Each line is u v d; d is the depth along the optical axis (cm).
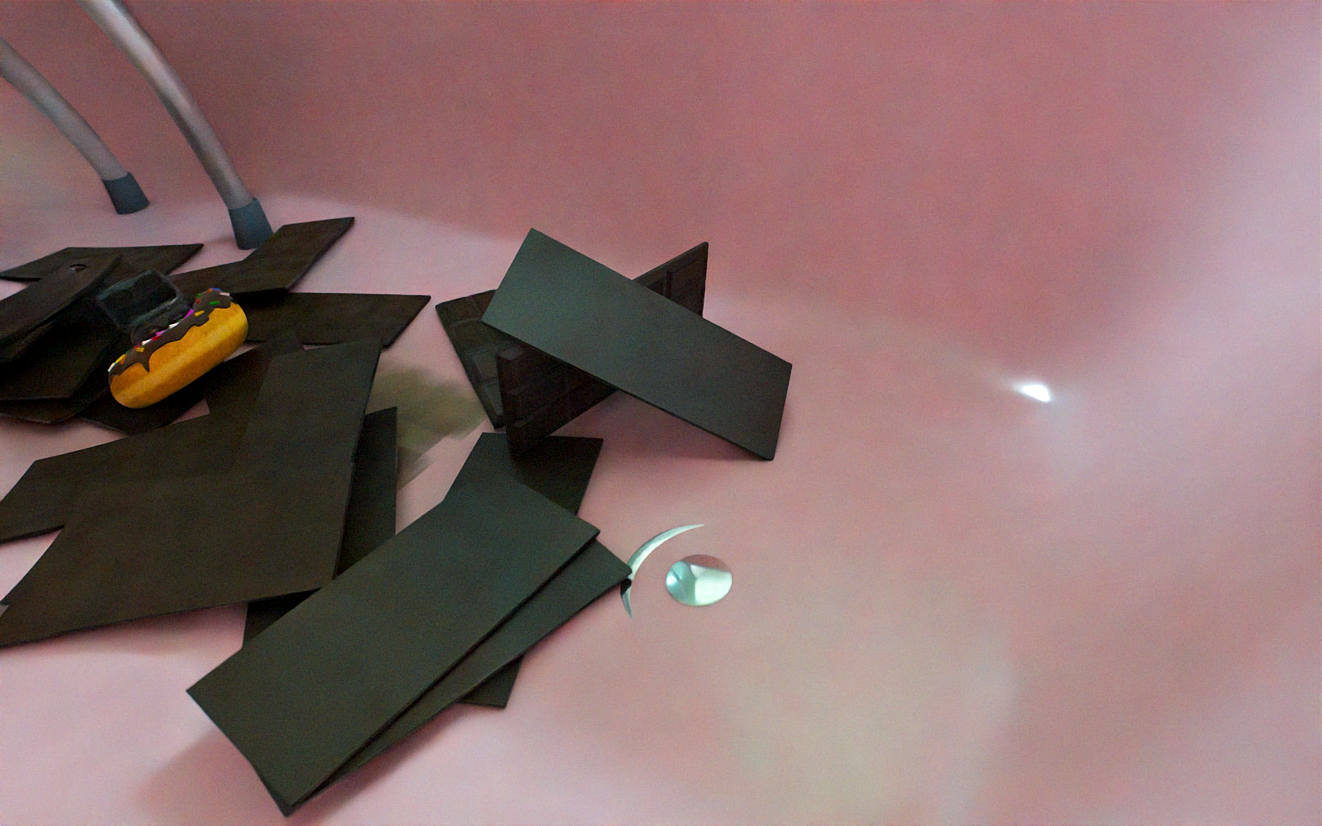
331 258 65.9
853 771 26.6
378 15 64.2
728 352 43.3
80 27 83.4
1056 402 40.4
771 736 28.2
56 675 31.9
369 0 63.8
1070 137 39.7
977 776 25.1
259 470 39.7
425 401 47.7
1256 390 29.1
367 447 41.8
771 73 49.2
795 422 43.6
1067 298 41.7
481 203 66.4
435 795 27.1
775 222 53.0
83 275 54.0
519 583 33.2
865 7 43.7
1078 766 23.0
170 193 84.3
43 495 41.1
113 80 85.5
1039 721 25.8
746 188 53.5
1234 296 32.7
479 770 27.9
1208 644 22.5
